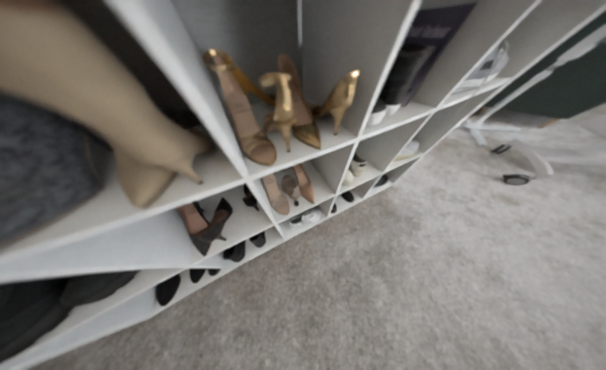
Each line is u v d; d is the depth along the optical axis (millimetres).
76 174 272
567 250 895
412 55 344
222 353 640
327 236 914
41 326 428
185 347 659
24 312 420
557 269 840
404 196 1098
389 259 830
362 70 303
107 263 328
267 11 414
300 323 676
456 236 915
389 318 687
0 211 233
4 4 165
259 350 637
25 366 477
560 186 1143
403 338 656
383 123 432
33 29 130
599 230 966
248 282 773
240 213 620
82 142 299
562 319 735
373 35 264
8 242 232
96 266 314
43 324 429
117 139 181
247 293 745
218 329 678
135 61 386
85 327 546
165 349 663
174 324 700
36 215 241
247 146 356
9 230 231
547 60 1443
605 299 788
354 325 672
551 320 729
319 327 668
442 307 718
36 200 245
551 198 1085
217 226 476
